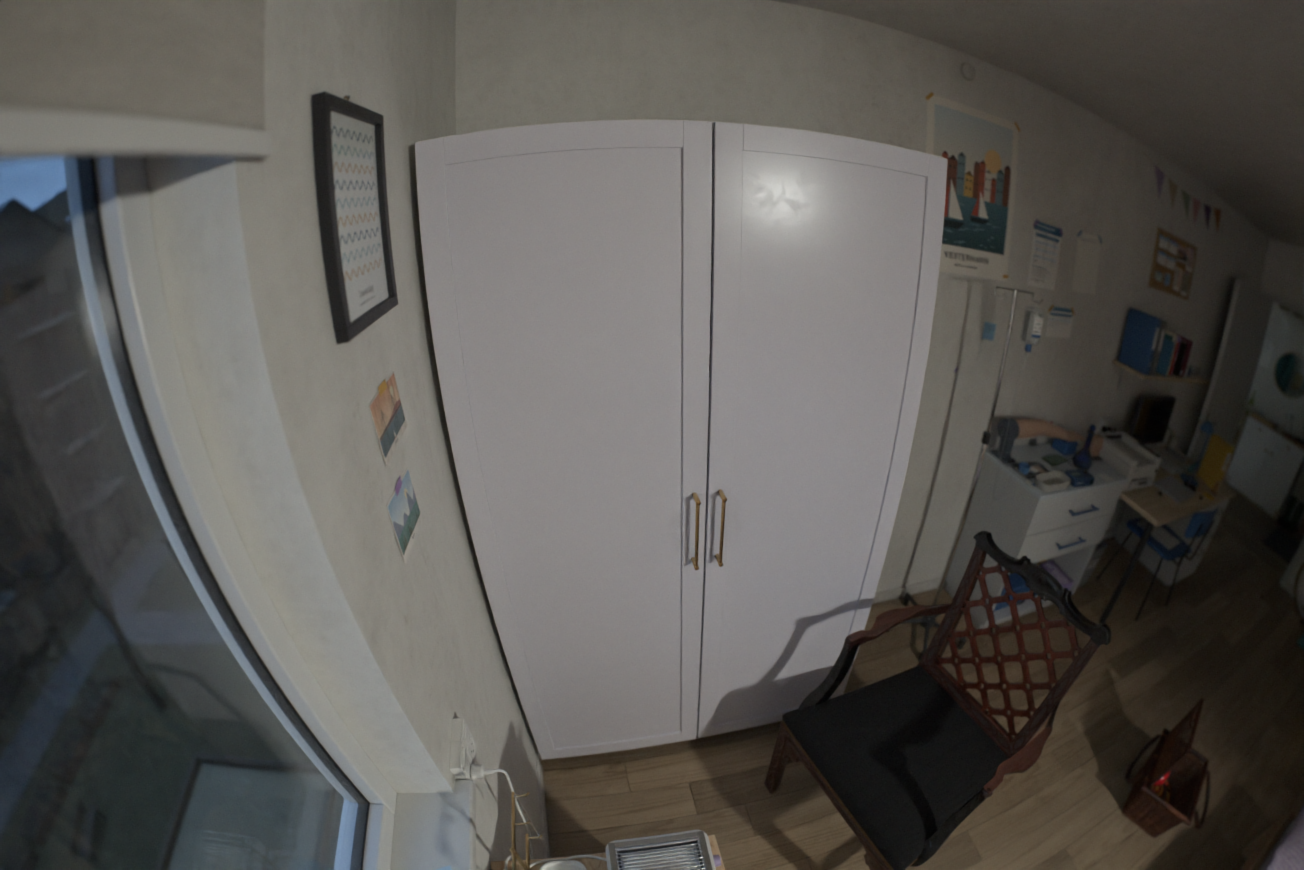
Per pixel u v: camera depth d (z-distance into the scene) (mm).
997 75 1358
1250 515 3175
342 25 425
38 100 74
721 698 1816
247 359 392
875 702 1514
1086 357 2141
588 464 1248
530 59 1165
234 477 445
